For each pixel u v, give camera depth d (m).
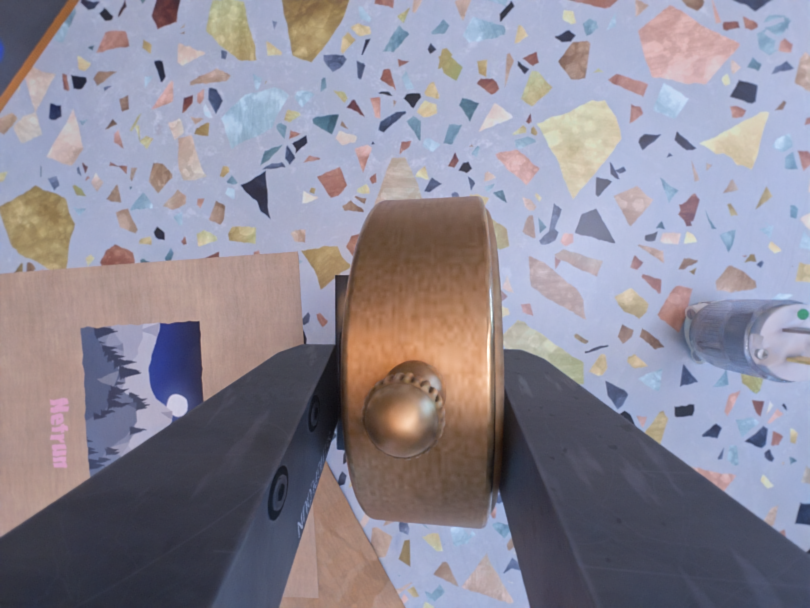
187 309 0.206
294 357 0.089
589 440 0.063
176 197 0.207
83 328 0.211
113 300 0.209
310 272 0.202
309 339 0.203
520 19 0.192
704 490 0.054
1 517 0.215
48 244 0.213
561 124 0.191
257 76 0.202
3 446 0.214
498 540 0.197
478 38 0.193
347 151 0.199
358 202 0.199
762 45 0.184
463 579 0.199
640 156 0.189
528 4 0.191
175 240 0.207
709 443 0.189
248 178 0.203
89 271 0.209
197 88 0.205
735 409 0.188
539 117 0.192
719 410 0.188
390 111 0.197
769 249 0.185
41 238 0.213
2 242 0.215
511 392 0.077
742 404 0.188
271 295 0.202
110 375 0.210
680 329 0.189
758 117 0.184
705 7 0.185
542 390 0.078
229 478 0.053
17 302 0.213
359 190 0.199
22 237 0.214
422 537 0.200
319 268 0.202
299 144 0.201
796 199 0.184
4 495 0.215
